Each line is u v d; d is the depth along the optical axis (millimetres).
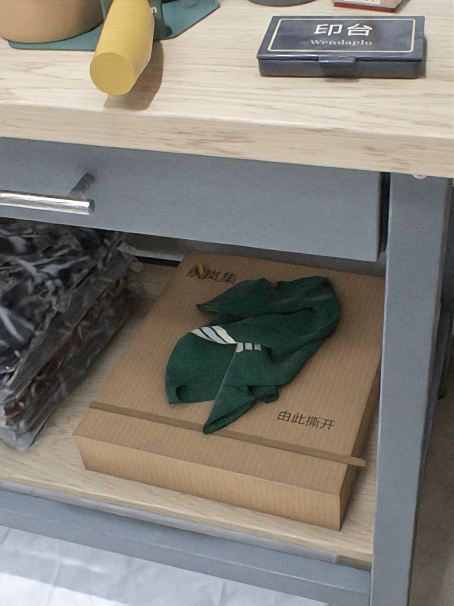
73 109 555
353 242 608
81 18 638
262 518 972
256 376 1018
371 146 506
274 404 1011
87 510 1021
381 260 1337
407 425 711
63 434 1097
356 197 583
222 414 984
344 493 941
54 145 634
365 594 909
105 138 562
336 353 1072
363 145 507
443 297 1246
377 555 846
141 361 1088
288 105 531
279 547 1190
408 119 505
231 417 993
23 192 624
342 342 1087
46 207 617
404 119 506
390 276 615
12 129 581
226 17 656
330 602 940
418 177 553
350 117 513
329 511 933
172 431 990
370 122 506
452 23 614
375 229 595
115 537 991
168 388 1028
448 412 1364
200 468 963
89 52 622
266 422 990
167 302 1178
